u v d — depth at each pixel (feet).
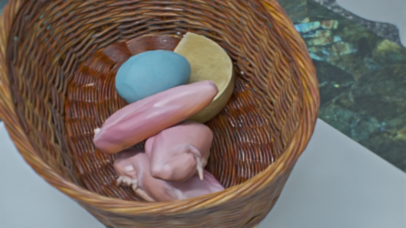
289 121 2.383
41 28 2.718
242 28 2.690
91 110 2.714
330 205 2.413
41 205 2.507
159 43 2.929
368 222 2.358
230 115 2.641
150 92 2.443
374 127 2.627
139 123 2.342
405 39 2.861
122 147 2.391
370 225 2.350
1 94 2.290
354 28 2.982
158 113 2.334
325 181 2.479
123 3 2.879
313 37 2.965
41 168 2.081
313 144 2.590
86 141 2.613
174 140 2.290
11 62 2.479
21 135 2.171
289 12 3.079
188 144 2.296
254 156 2.513
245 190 1.978
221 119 2.637
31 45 2.646
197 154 2.305
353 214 2.383
